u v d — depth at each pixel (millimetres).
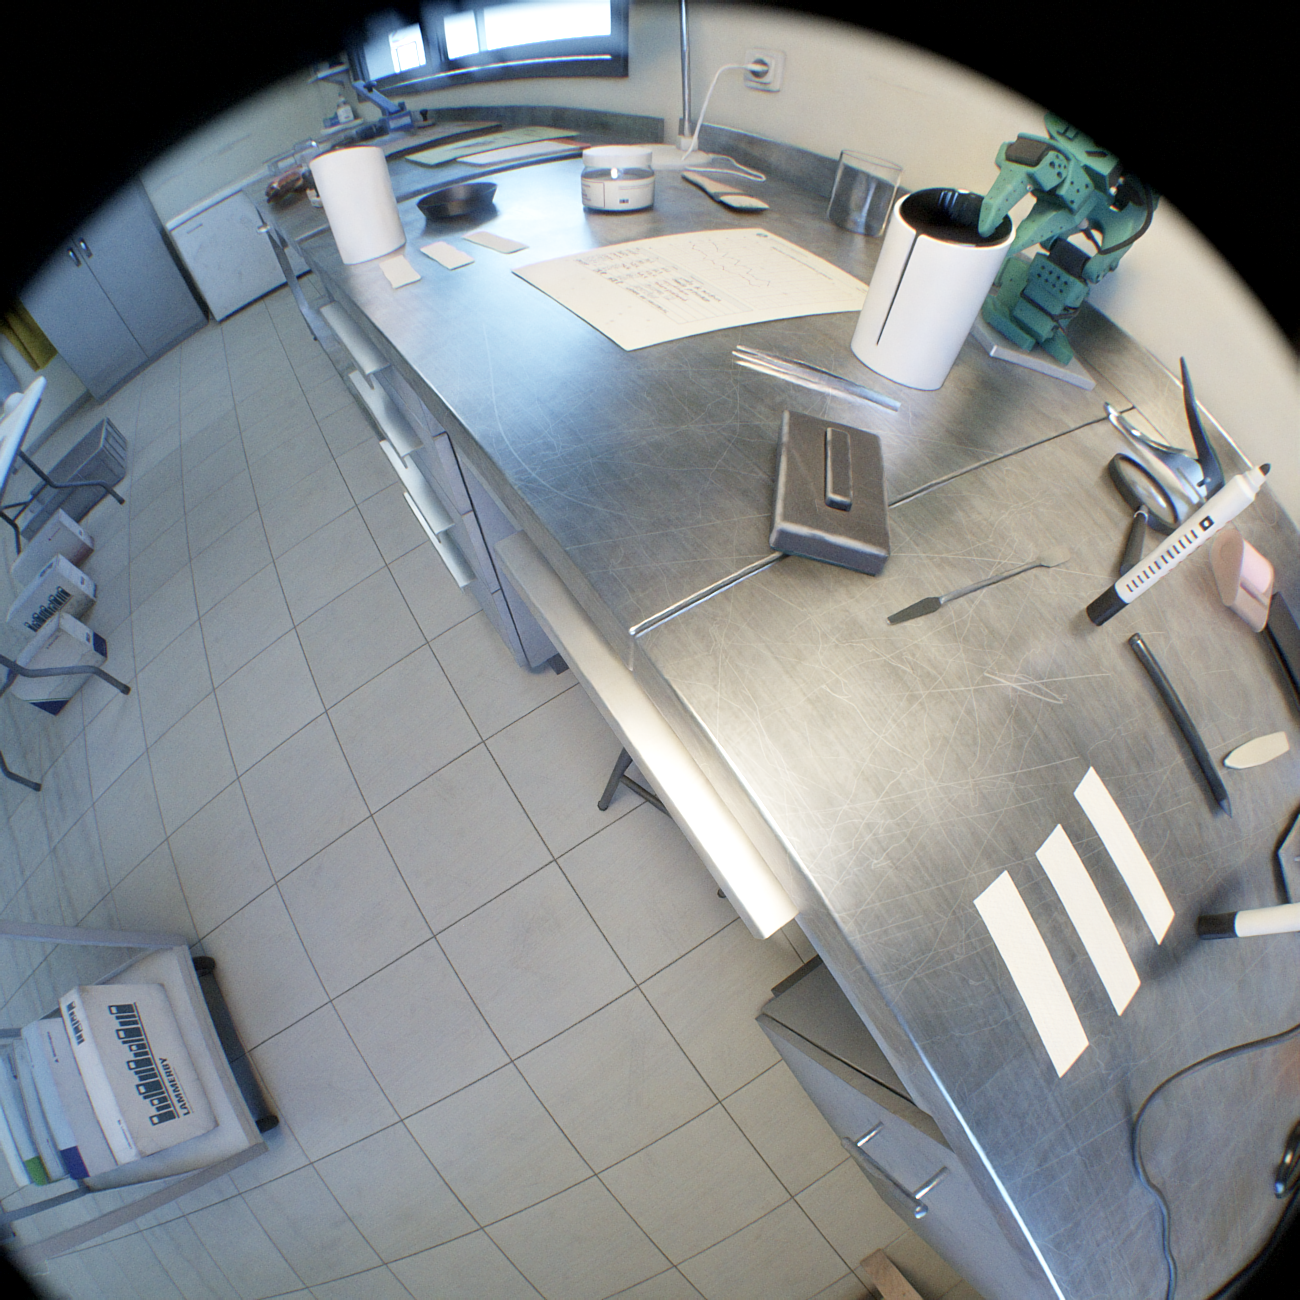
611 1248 894
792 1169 945
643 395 285
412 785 1147
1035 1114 184
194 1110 735
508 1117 973
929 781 224
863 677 236
